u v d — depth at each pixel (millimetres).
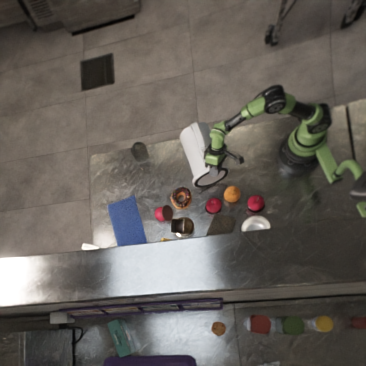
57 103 2932
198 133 1422
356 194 996
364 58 2345
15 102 3050
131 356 1507
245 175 1540
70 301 866
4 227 2861
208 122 2550
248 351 1413
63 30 3043
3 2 2791
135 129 2698
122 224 1650
